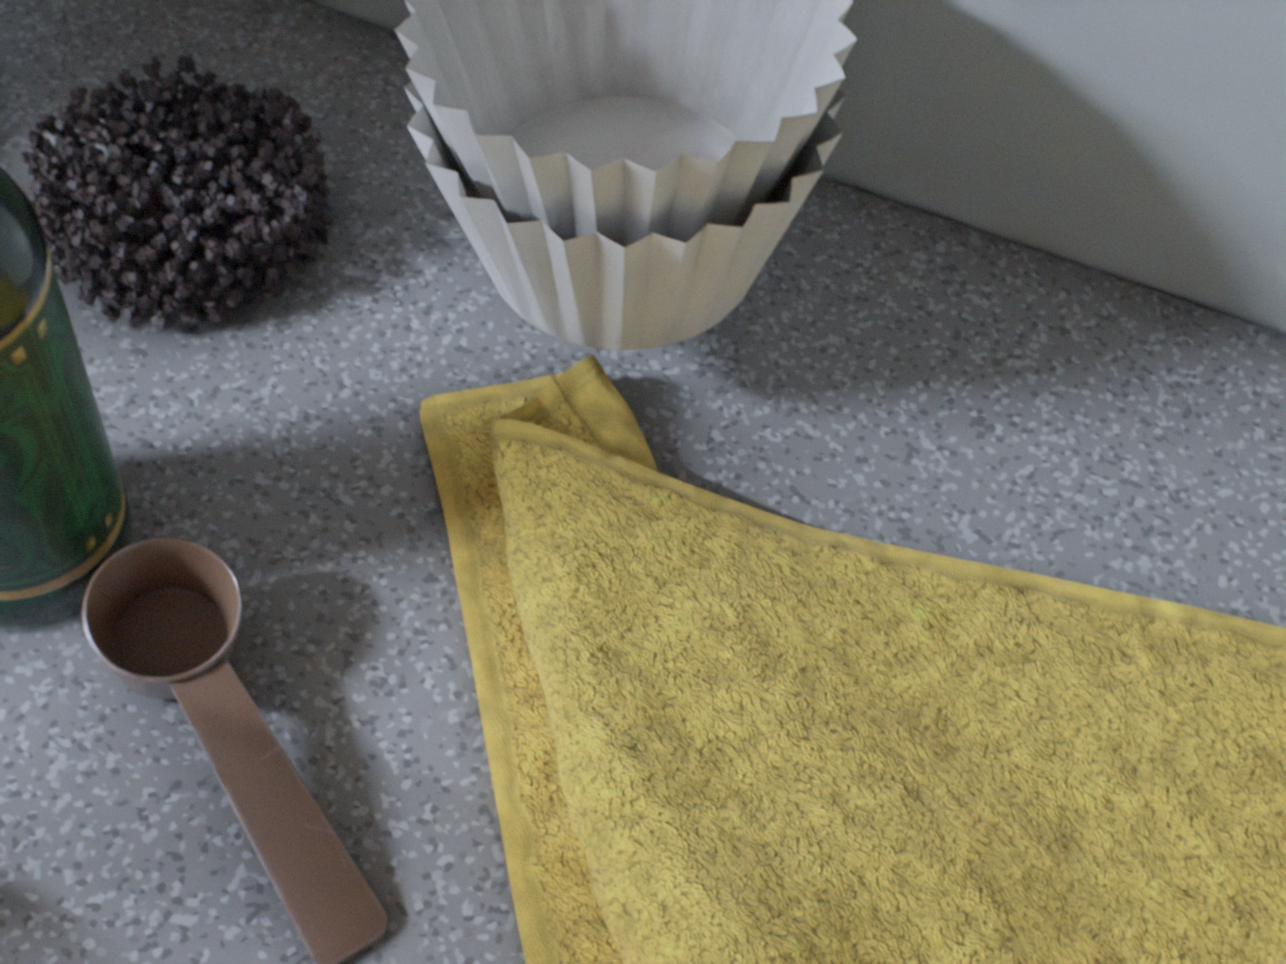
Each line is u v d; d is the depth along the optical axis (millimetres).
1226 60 520
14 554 468
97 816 464
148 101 590
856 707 474
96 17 663
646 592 484
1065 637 500
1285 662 497
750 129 528
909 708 480
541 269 482
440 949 444
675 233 471
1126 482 539
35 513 461
